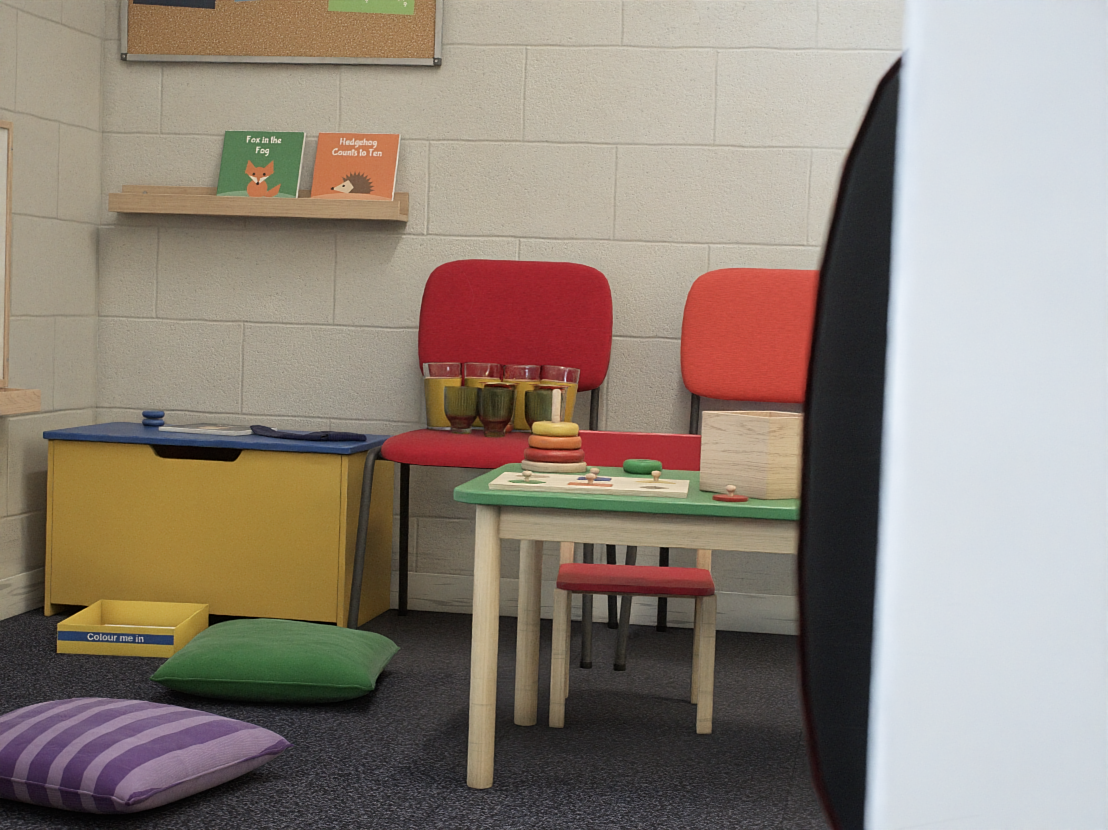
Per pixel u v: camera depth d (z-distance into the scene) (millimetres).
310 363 4564
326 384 4560
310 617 4159
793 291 4237
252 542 4174
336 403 4558
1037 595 347
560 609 3312
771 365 4226
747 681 3810
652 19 4380
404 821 2690
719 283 4271
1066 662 347
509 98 4447
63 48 4393
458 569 4526
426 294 4371
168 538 4207
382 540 4443
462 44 4460
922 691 351
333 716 3351
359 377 4545
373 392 4541
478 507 2869
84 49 4506
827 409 569
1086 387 344
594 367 4296
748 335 4243
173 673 3379
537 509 2861
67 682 3558
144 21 4581
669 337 4410
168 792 2646
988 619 349
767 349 4232
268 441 4177
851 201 555
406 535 4395
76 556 4247
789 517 2762
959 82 345
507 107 4449
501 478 2953
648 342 4419
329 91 4522
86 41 4515
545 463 3190
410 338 4518
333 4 4496
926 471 349
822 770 598
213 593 4195
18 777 2643
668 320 4408
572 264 4350
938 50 345
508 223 4463
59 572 4256
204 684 3382
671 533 2835
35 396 4117
